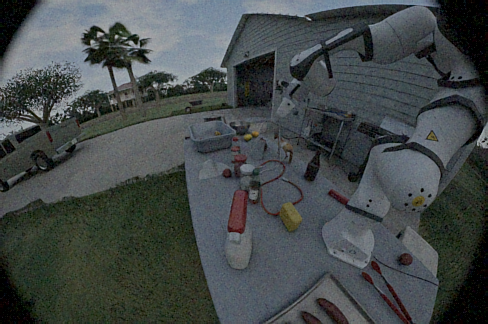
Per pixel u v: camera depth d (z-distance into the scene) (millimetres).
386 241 286
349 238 274
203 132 1217
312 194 557
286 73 2942
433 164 80
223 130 1148
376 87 1221
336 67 1711
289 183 632
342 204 484
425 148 93
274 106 3886
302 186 608
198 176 697
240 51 4629
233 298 243
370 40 136
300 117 3032
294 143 2806
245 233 239
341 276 247
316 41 1797
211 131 1248
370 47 147
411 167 109
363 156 1770
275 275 291
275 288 260
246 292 256
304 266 301
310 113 2222
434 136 80
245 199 209
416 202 96
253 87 7715
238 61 5079
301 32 1971
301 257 327
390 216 983
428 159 88
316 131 2529
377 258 251
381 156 192
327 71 291
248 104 8270
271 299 235
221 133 1207
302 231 406
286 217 416
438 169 74
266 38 3021
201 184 641
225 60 6187
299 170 723
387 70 957
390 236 295
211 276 294
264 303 228
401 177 121
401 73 792
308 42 1967
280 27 2386
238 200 205
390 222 919
